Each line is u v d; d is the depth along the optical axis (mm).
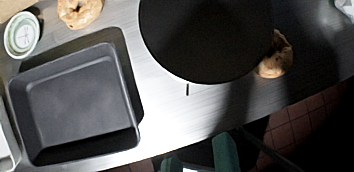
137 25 363
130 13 363
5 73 367
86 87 362
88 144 362
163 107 365
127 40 364
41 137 363
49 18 365
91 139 363
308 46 361
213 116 364
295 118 1260
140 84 365
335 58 360
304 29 360
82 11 339
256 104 363
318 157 1263
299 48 361
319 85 362
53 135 364
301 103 1259
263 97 363
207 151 946
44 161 341
